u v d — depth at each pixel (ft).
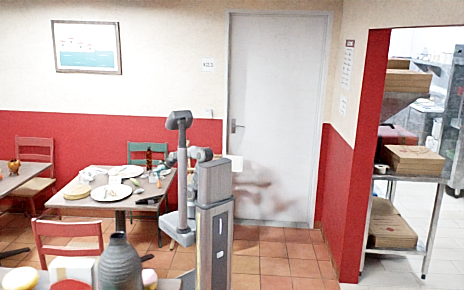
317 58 11.027
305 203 12.271
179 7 10.525
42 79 11.297
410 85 8.447
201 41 10.732
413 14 5.669
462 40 18.658
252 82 11.316
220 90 11.073
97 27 10.716
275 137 11.734
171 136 11.543
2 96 11.510
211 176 6.558
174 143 11.598
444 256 10.767
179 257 10.351
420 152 9.158
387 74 8.399
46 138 11.558
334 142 10.481
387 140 10.169
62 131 11.699
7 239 10.976
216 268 7.087
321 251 10.852
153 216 11.204
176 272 9.709
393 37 24.714
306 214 12.373
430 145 17.308
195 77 11.014
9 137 11.854
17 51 11.116
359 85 8.326
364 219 8.996
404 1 6.033
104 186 8.730
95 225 6.584
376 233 9.776
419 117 18.419
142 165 11.853
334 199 10.236
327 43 10.555
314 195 11.792
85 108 11.460
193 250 10.695
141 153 11.747
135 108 11.370
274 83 11.287
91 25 10.711
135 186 8.961
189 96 11.175
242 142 11.840
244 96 11.444
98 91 11.296
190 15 10.564
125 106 11.372
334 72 10.754
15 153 11.987
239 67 11.220
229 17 10.768
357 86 8.478
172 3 10.509
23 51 11.106
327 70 10.750
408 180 8.968
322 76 10.986
